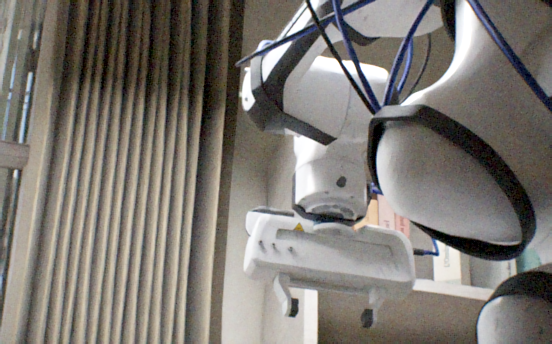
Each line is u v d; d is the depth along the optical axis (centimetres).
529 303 96.0
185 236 210.4
